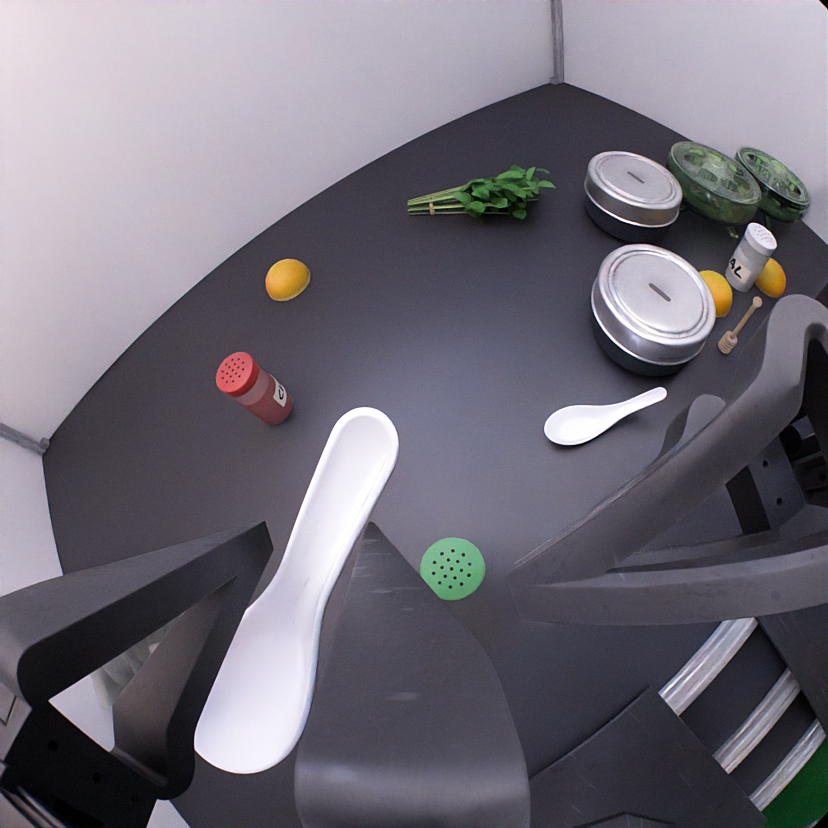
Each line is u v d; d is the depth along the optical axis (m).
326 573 0.089
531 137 0.649
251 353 0.562
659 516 0.055
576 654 0.331
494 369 0.472
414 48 0.534
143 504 0.504
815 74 0.186
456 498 0.423
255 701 0.109
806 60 0.180
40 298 0.450
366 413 0.077
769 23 0.185
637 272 0.389
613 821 0.200
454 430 0.453
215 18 0.319
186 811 0.298
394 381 0.493
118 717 0.051
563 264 0.512
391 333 0.522
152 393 0.582
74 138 0.326
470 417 0.455
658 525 0.055
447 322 0.511
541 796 0.244
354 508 0.085
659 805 0.197
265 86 0.463
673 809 0.188
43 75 0.212
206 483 0.494
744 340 0.410
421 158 0.674
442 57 0.576
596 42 0.565
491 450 0.435
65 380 0.581
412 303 0.534
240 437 0.510
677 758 0.221
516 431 0.437
